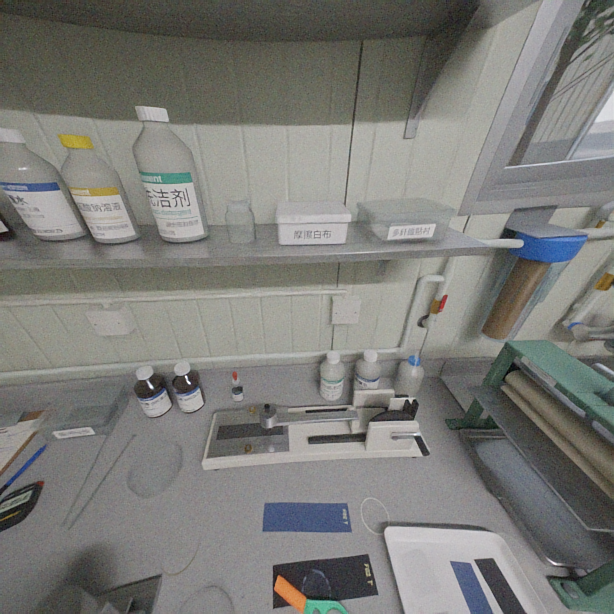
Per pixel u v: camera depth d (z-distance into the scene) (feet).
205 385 3.029
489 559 1.893
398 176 2.063
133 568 1.881
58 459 2.480
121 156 1.902
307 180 2.033
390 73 1.752
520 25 1.711
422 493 2.178
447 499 2.154
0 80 1.712
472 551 1.923
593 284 2.717
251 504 2.114
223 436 2.381
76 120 1.800
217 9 1.267
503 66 1.792
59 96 1.743
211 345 2.867
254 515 2.059
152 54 1.655
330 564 1.850
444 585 1.795
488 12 1.475
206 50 1.651
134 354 2.865
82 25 1.589
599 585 1.722
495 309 2.529
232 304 2.598
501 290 2.477
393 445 2.252
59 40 1.631
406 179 2.080
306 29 1.470
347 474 2.275
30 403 2.970
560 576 1.879
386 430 2.133
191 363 2.888
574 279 2.675
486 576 1.834
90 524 2.084
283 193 2.071
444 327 2.919
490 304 2.782
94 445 2.558
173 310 2.596
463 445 2.499
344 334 2.896
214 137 1.862
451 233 1.864
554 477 1.696
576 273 2.640
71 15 1.478
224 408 2.820
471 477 2.286
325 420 2.342
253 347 2.920
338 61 1.705
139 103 1.763
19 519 2.119
